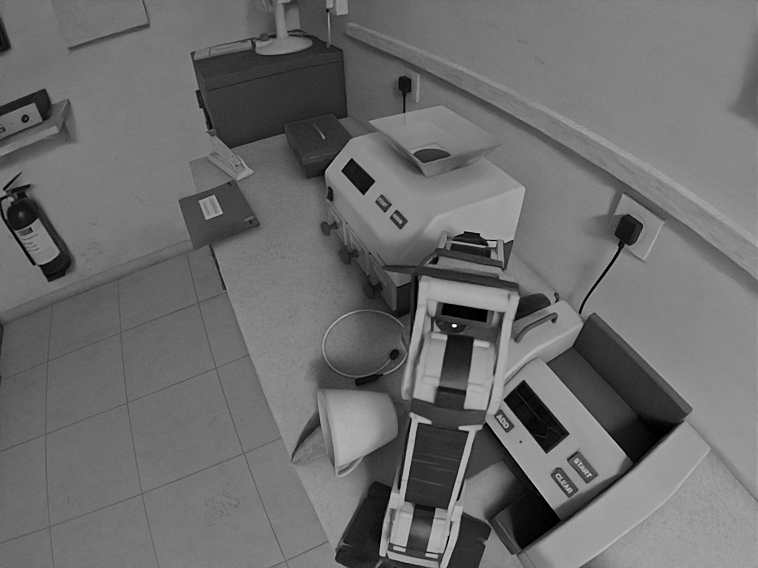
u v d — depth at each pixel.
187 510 1.160
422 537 0.367
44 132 1.096
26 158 1.347
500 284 0.324
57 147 1.399
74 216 1.616
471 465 0.554
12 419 1.332
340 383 0.681
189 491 1.207
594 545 0.372
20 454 1.230
